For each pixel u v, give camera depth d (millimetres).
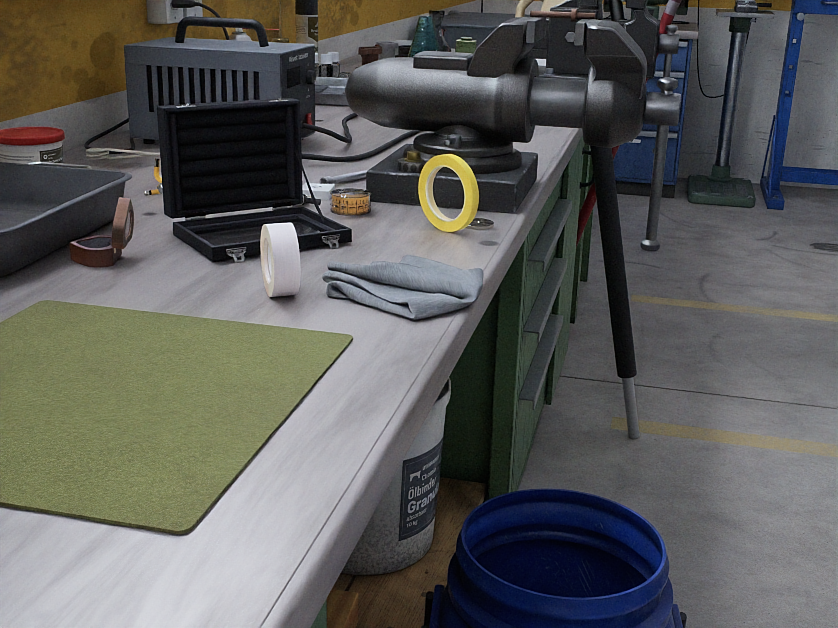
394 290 1202
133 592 655
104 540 710
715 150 5918
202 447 835
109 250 1285
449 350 1071
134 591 656
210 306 1162
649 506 2480
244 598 652
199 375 971
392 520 1866
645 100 1621
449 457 2253
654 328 3634
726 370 3290
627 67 1546
